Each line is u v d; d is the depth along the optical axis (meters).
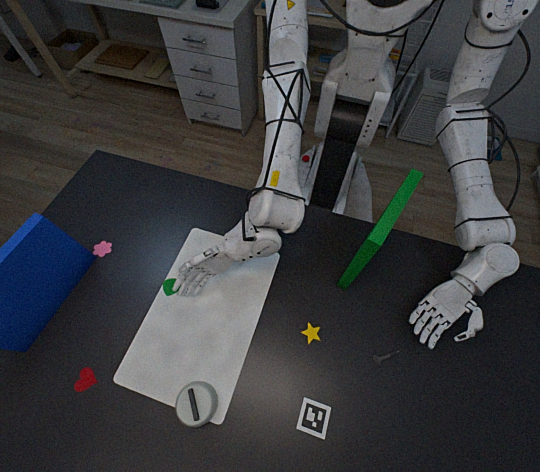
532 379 0.640
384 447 0.576
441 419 0.600
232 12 1.450
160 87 2.414
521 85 1.864
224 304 0.714
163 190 0.890
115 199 0.871
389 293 0.736
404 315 0.708
